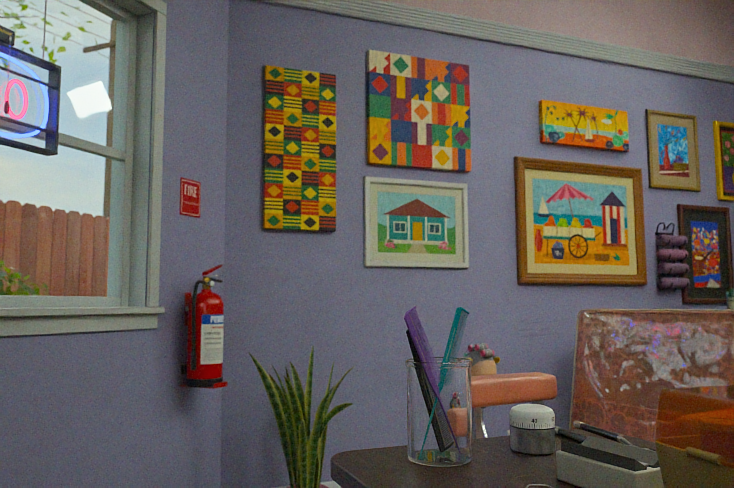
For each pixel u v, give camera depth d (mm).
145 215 2460
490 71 3536
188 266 2665
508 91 3568
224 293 2884
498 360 3133
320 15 3185
